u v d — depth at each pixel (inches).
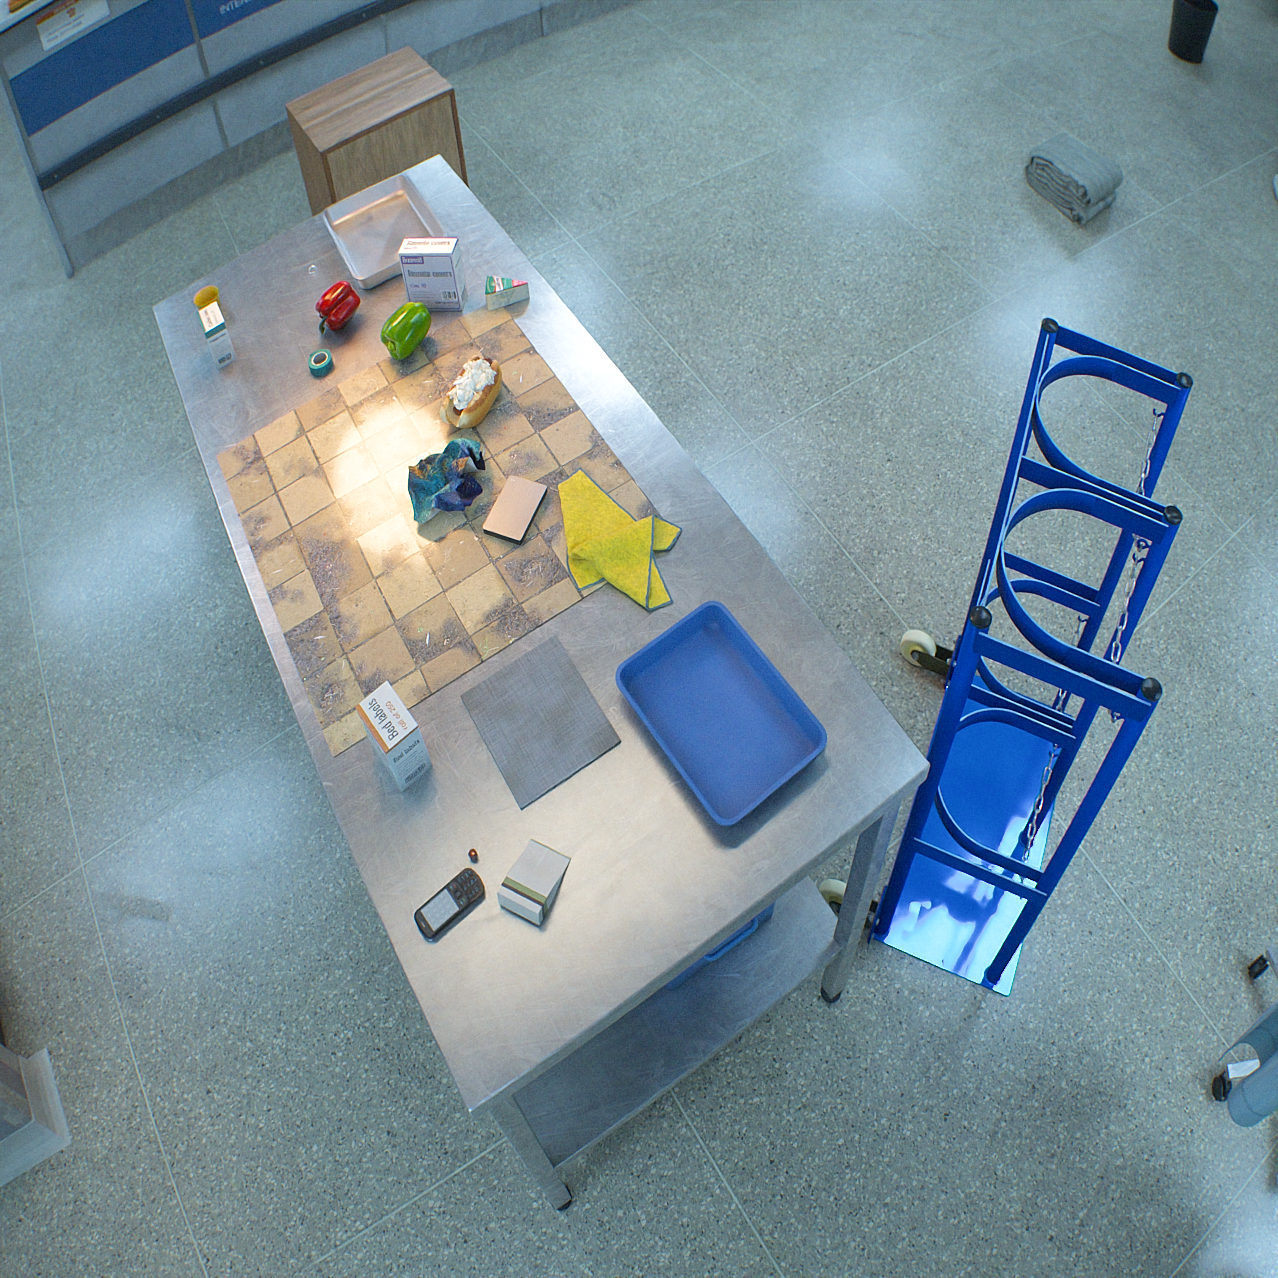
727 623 63.47
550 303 81.67
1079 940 87.88
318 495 71.82
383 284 84.41
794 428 122.15
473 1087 50.24
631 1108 72.43
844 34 176.70
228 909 92.68
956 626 106.48
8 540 119.59
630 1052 74.67
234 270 87.48
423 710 62.19
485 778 59.63
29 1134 77.77
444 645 64.55
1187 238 142.98
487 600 66.25
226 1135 81.20
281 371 79.35
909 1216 76.50
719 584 66.24
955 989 86.47
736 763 59.40
